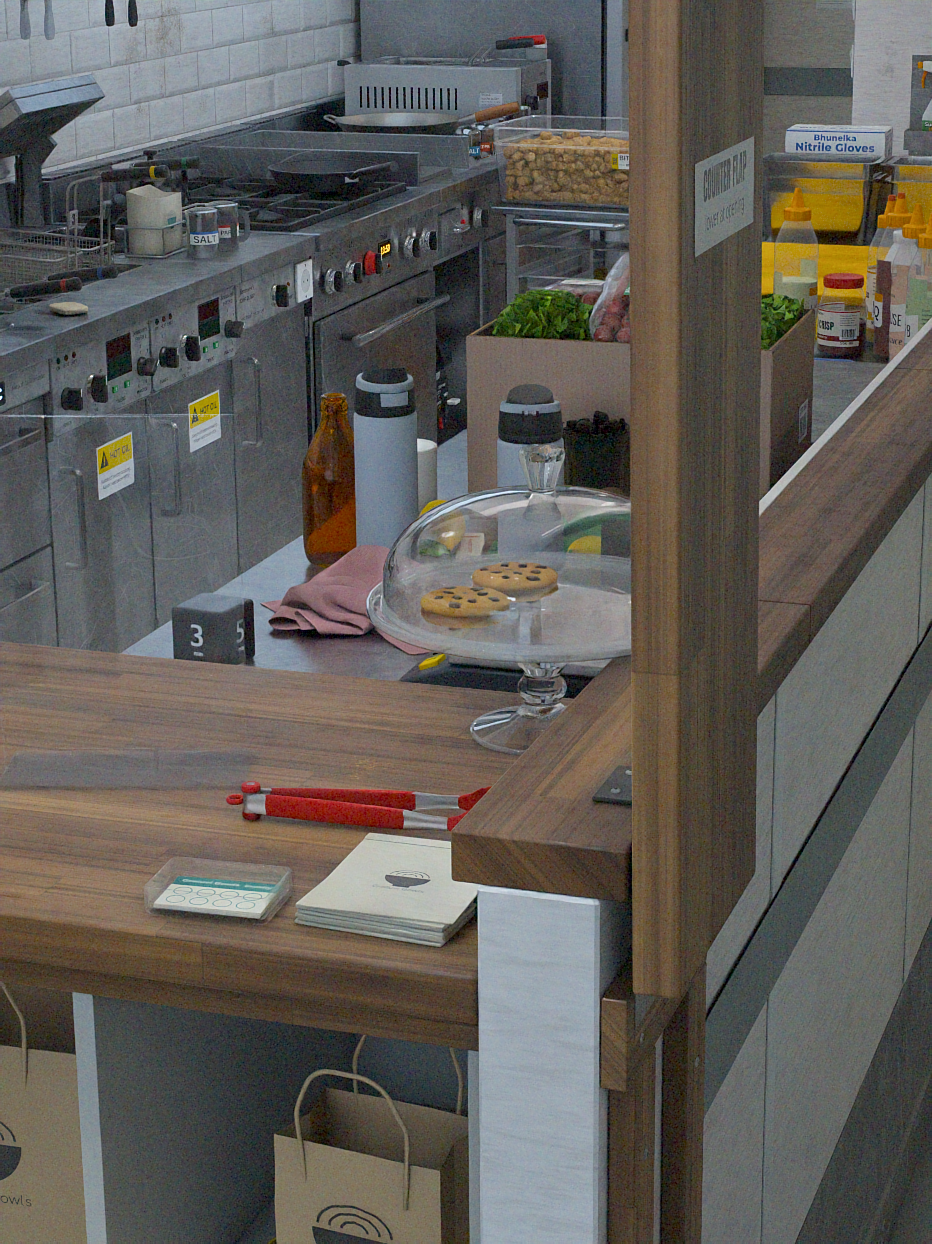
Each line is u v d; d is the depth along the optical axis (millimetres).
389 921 1893
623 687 2103
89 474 4754
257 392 5367
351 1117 2162
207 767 2250
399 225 6165
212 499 5289
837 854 2658
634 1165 1860
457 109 7200
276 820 2126
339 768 2244
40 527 4591
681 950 1775
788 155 5447
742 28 1747
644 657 1718
